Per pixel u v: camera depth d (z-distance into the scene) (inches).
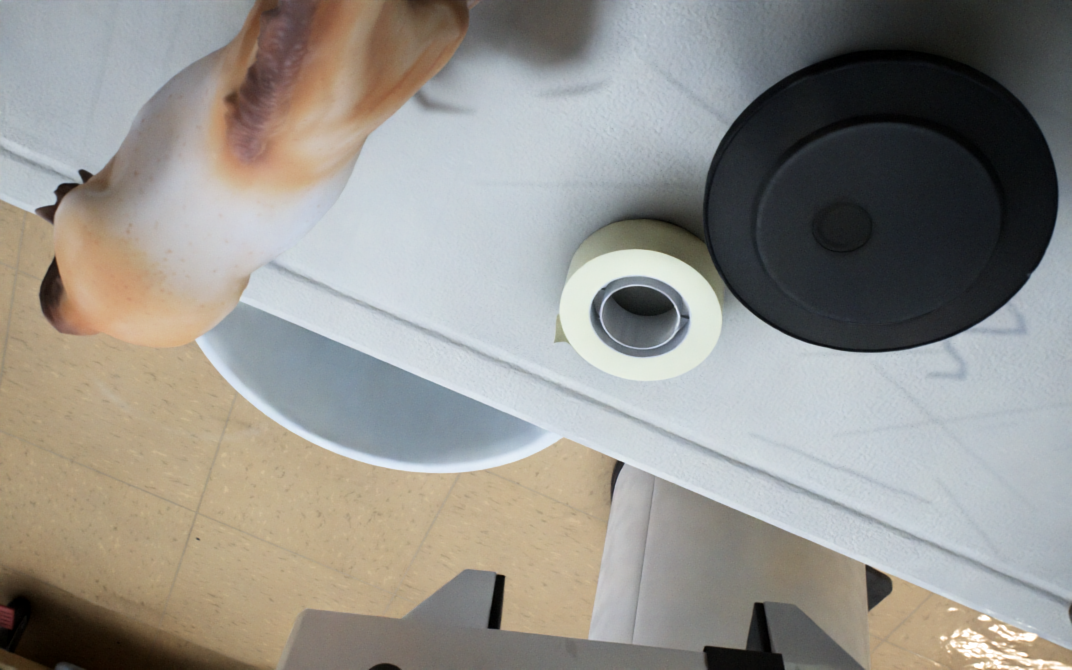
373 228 16.76
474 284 17.02
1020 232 13.08
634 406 17.83
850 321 14.03
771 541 48.72
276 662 73.91
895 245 13.31
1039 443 16.85
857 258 13.50
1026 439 16.85
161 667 76.61
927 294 13.61
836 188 13.03
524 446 36.08
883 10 13.60
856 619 48.64
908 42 13.77
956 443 17.12
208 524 67.13
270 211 11.11
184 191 10.96
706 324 15.75
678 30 14.20
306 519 65.31
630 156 15.33
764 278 14.00
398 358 18.12
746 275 14.09
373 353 18.21
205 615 72.35
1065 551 17.96
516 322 17.29
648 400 17.71
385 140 15.87
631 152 15.29
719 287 15.72
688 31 14.19
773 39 14.05
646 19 14.19
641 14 14.17
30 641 77.66
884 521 18.36
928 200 12.91
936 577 18.78
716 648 7.94
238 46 10.13
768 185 13.16
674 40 14.29
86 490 67.34
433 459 37.28
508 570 64.74
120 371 61.11
